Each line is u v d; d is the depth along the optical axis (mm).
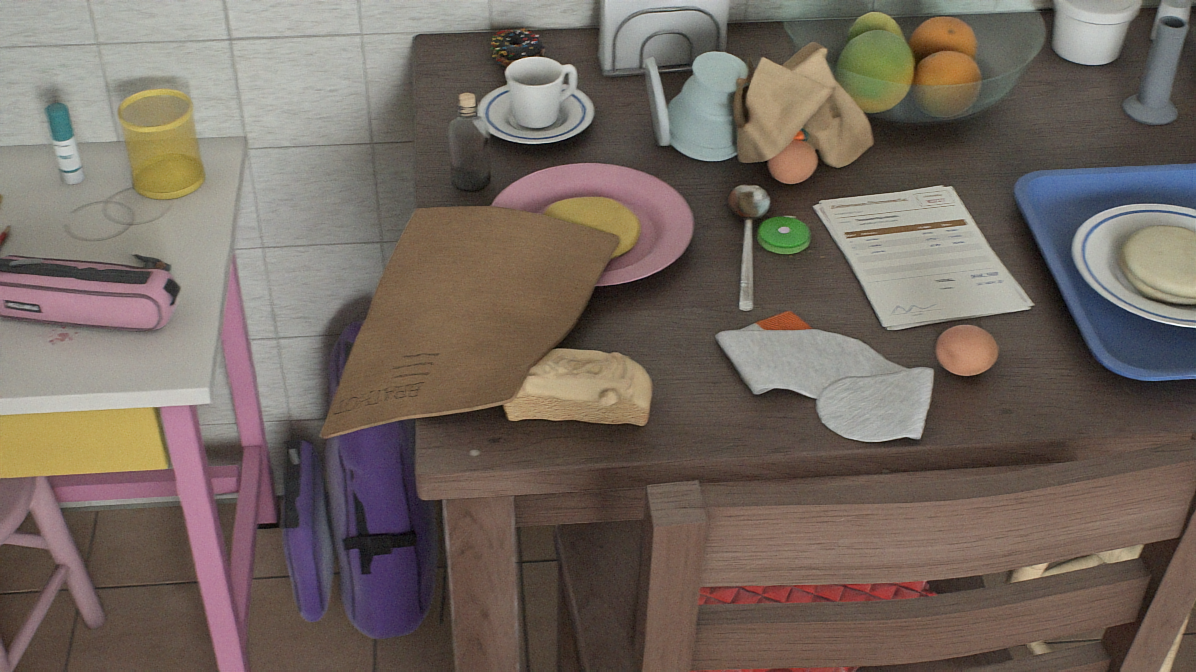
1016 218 1599
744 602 1564
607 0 1745
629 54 1792
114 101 1890
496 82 1786
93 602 2114
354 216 2027
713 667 1147
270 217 2016
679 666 1129
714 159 1666
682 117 1655
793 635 1127
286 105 1914
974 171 1661
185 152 1883
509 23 1871
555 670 2100
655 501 1022
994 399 1394
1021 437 1358
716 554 1048
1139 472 1049
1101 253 1525
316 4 1833
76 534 2274
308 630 2147
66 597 2186
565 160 1669
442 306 1468
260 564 2235
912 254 1546
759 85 1604
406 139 1960
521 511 1410
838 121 1651
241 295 2045
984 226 1588
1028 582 1149
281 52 1868
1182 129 1726
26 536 2043
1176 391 1404
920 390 1378
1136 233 1524
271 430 2247
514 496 1397
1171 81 1716
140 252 1756
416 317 1466
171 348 1634
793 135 1605
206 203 1828
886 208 1603
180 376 1602
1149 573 1156
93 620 2131
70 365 1613
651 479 1342
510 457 1333
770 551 1048
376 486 1938
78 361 1617
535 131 1702
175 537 2272
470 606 1455
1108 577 1153
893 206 1606
